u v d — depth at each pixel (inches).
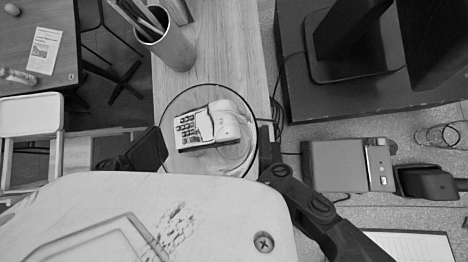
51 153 52.05
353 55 18.43
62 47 44.06
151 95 71.57
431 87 14.04
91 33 80.84
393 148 21.28
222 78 17.39
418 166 19.44
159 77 18.95
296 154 22.64
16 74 41.16
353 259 2.24
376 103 18.51
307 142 19.52
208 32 18.15
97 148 75.03
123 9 11.06
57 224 2.06
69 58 43.37
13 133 44.52
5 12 48.55
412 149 21.17
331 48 16.73
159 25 14.07
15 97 44.53
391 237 20.75
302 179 23.40
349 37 15.26
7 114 45.42
